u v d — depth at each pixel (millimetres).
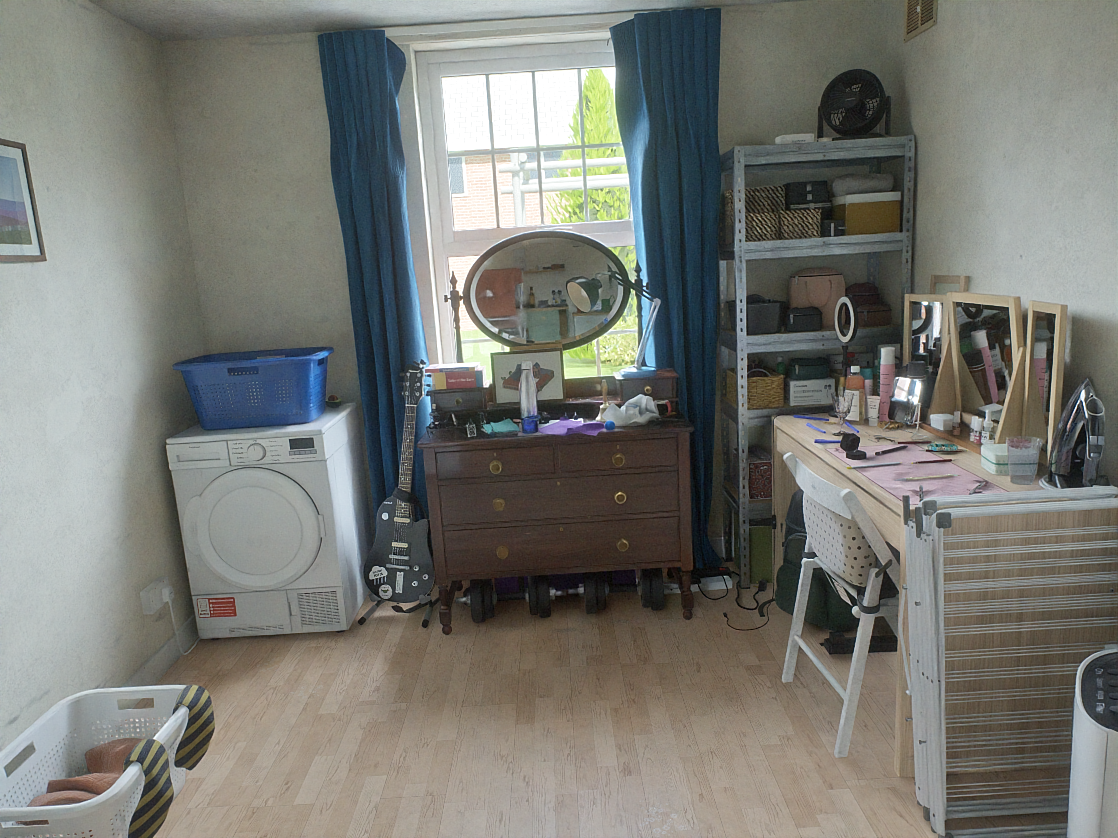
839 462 2481
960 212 2809
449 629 3173
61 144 2594
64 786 2156
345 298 3554
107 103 2888
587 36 3396
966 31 2697
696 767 2272
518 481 3042
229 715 2695
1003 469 2240
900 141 3075
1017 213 2471
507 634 3155
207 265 3519
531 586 3219
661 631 3100
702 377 3569
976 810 2010
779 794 2138
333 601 3200
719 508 3771
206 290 3541
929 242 3049
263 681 2908
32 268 2409
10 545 2238
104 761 2277
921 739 1986
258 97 3381
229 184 3451
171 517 3169
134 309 2986
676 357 3469
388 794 2238
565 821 2087
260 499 3079
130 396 2920
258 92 3377
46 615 2374
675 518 3082
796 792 2142
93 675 2588
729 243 3525
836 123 3428
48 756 2213
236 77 3364
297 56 3350
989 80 2578
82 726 2343
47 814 1829
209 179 3446
